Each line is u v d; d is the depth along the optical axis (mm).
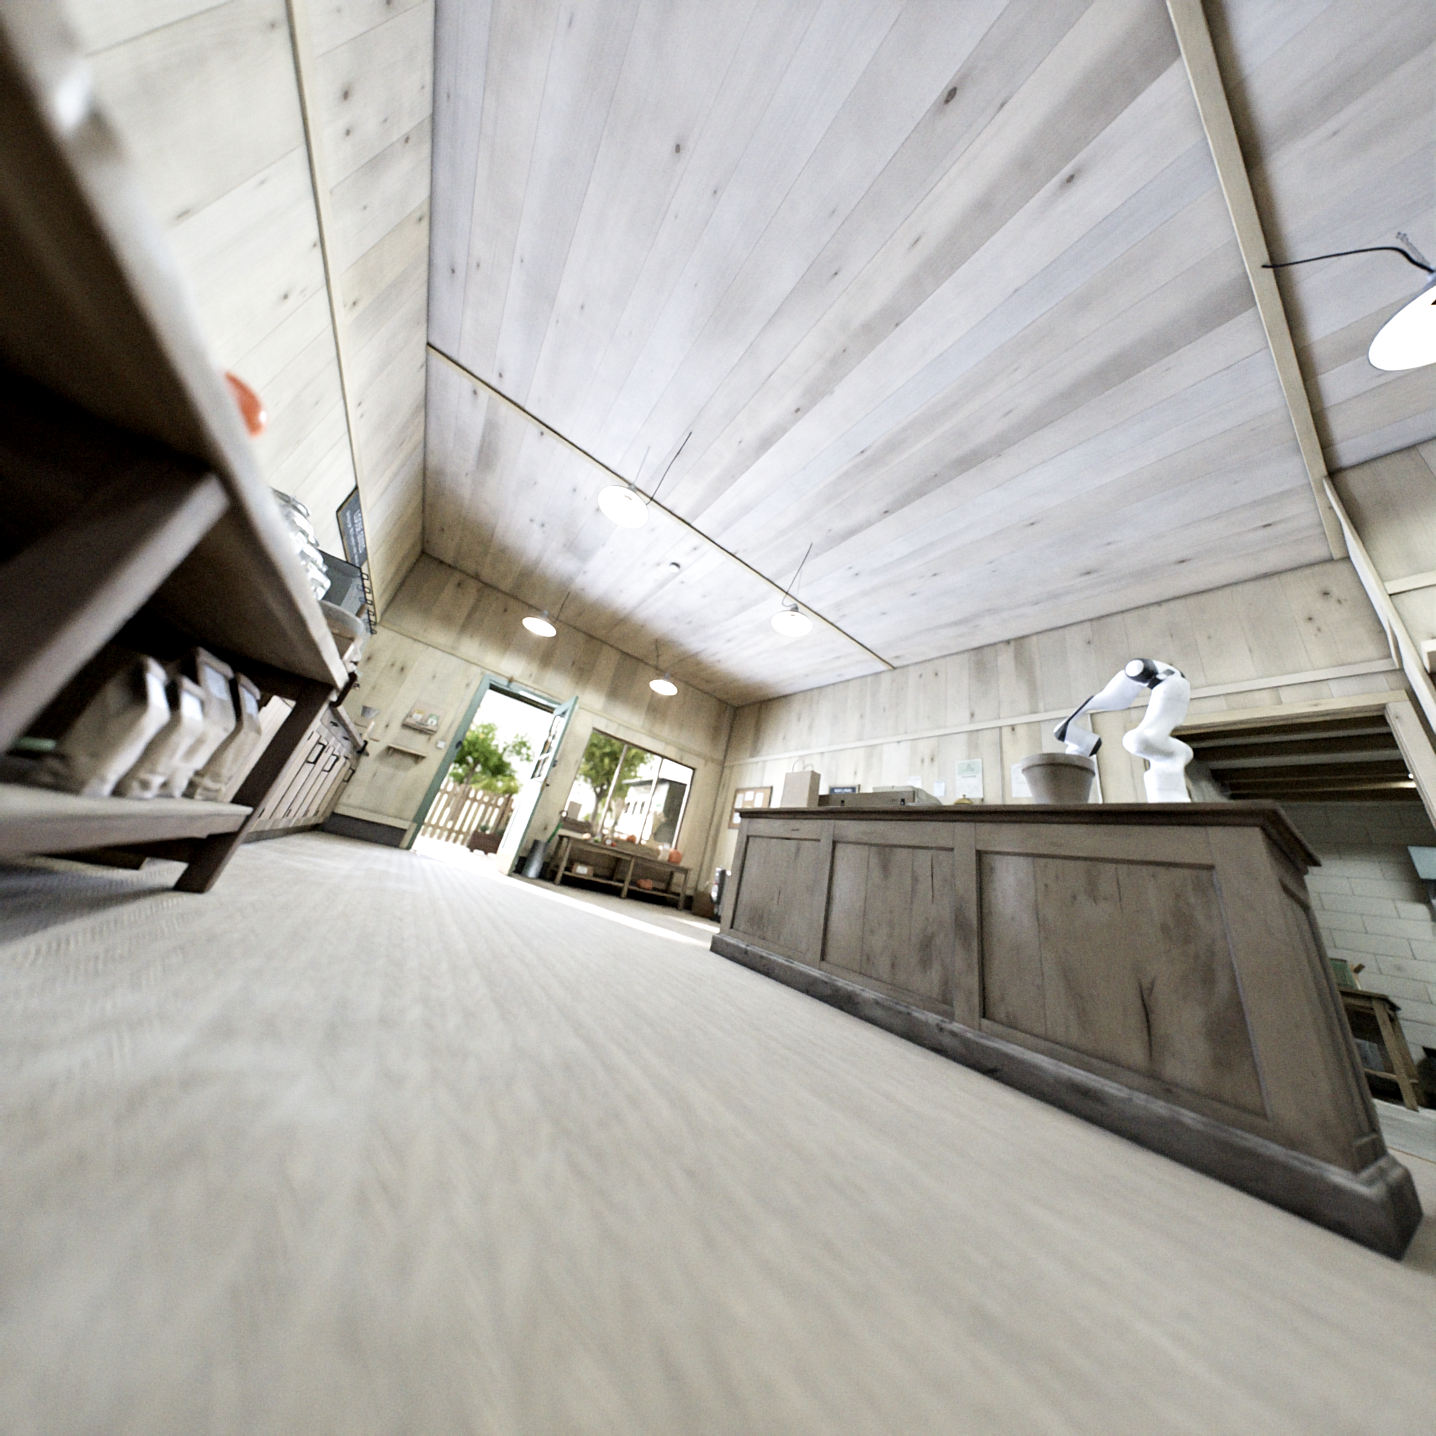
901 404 2577
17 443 515
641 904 5357
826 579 4151
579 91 1796
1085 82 1497
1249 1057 1117
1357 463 2283
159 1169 422
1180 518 2778
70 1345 286
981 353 2258
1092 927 1450
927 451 2793
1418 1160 1839
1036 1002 1486
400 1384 308
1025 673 4028
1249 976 1158
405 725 5096
